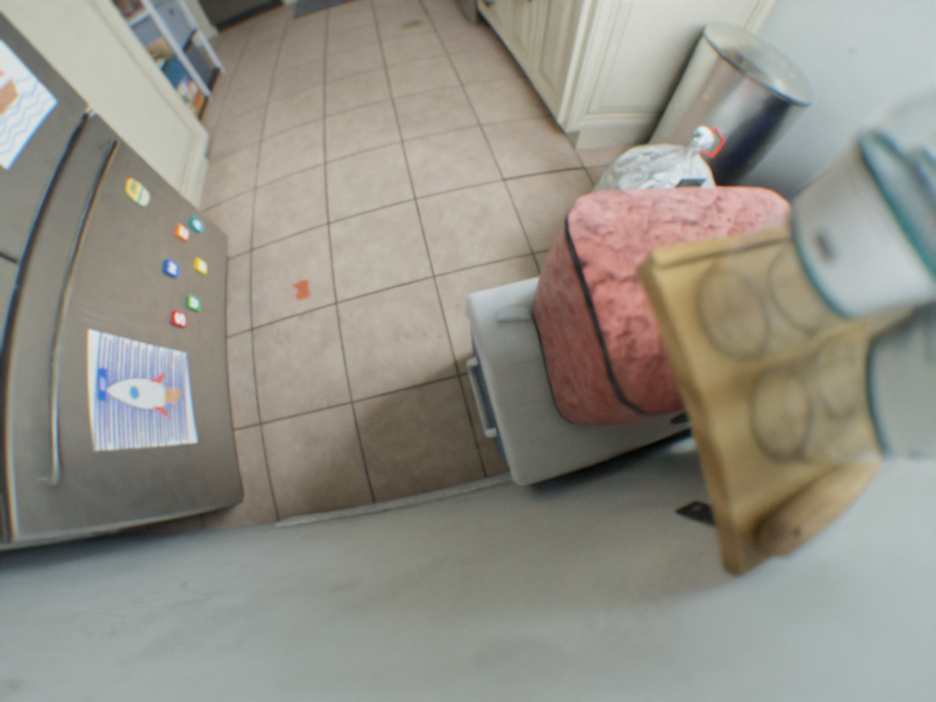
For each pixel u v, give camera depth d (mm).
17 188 213
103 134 393
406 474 851
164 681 100
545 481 645
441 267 1001
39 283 277
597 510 367
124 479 395
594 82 821
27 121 200
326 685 128
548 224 1039
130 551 468
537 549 302
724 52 512
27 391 239
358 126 1177
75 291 357
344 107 1216
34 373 257
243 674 130
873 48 304
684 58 732
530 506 482
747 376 162
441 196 1070
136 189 516
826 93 507
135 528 772
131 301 503
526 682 118
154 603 222
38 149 239
